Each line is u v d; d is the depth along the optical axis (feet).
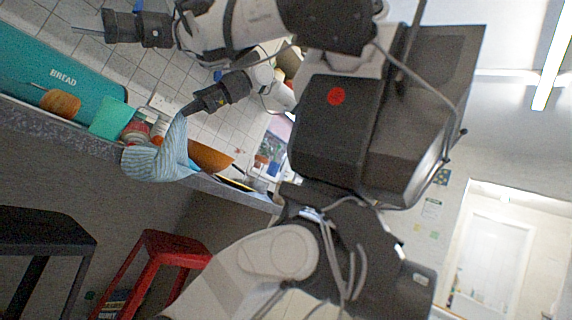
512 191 13.052
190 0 1.560
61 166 3.345
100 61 3.392
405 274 1.277
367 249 1.321
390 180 1.328
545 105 7.110
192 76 4.344
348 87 1.452
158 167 2.023
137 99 3.806
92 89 2.733
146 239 3.040
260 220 3.750
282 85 2.899
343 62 1.435
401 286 1.242
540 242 13.643
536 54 5.775
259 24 1.380
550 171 9.370
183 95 4.299
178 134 2.389
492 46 6.037
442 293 14.956
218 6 1.437
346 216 1.418
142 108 3.881
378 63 1.364
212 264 1.644
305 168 1.542
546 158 9.557
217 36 1.501
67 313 2.249
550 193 9.159
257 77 2.611
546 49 5.568
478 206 15.585
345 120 1.432
